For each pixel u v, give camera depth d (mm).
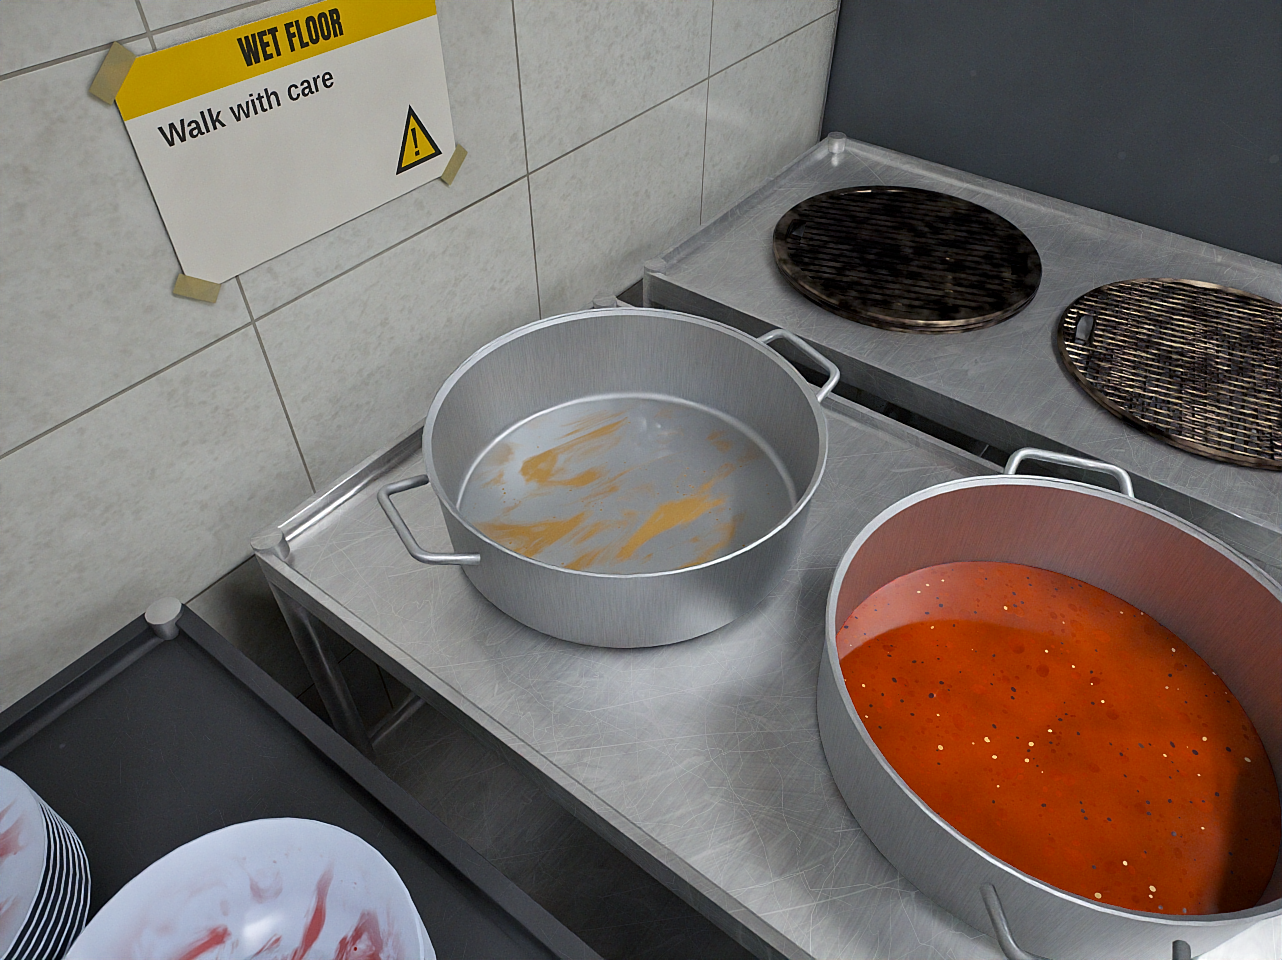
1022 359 877
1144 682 601
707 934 807
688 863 525
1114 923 429
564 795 551
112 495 625
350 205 678
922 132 1196
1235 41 937
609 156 914
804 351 739
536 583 587
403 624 646
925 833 466
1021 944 479
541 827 876
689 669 621
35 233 513
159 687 608
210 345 636
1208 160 1012
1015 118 1114
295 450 744
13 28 462
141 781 560
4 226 499
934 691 595
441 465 683
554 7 762
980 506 636
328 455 777
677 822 543
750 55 1047
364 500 735
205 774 563
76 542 619
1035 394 838
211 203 588
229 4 544
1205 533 586
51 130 497
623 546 694
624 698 604
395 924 410
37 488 579
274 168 614
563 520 713
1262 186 995
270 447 721
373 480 751
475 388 731
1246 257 988
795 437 723
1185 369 867
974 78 1117
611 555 688
